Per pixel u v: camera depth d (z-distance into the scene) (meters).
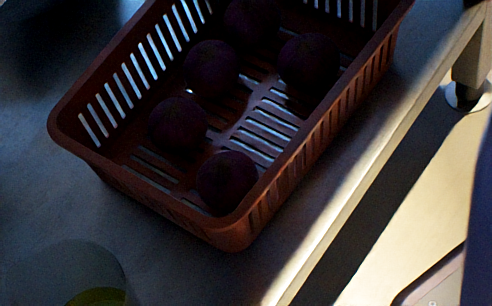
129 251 1.041
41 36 1.221
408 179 1.226
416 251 1.180
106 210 1.074
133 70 1.071
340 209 0.990
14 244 1.090
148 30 1.058
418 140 1.247
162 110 1.038
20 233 1.094
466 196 1.193
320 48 1.017
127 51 1.049
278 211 1.010
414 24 1.065
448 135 1.238
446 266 0.895
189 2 1.088
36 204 1.106
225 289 0.987
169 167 1.072
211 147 1.067
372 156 1.007
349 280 1.188
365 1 1.021
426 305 0.883
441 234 1.180
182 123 1.028
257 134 1.057
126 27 1.040
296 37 1.038
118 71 1.053
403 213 1.207
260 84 1.086
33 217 1.099
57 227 1.083
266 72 1.095
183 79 1.121
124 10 1.200
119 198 1.076
